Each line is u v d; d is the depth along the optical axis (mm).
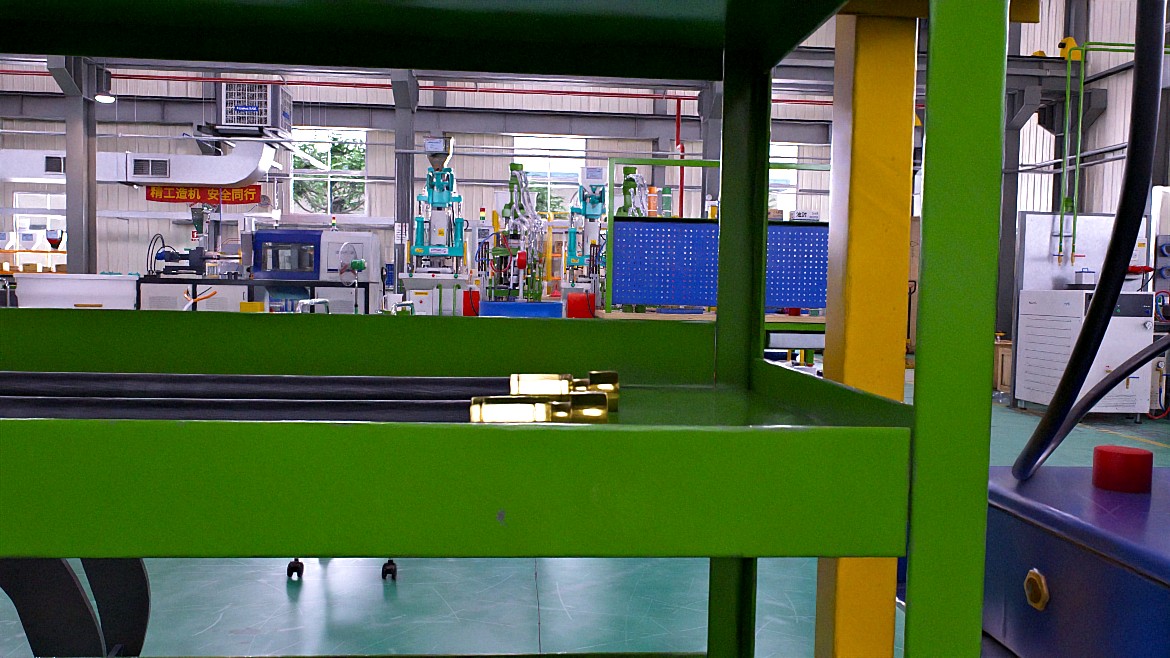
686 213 21464
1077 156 7912
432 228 12330
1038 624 635
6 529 370
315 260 15668
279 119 16028
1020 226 7966
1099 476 696
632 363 793
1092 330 497
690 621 2682
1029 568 648
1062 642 607
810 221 6171
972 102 390
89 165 14568
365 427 378
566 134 20528
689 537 391
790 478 393
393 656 790
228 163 16085
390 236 20976
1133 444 6131
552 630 2588
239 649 2408
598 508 387
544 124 20480
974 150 391
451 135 20968
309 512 378
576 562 3233
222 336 766
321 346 772
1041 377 7568
